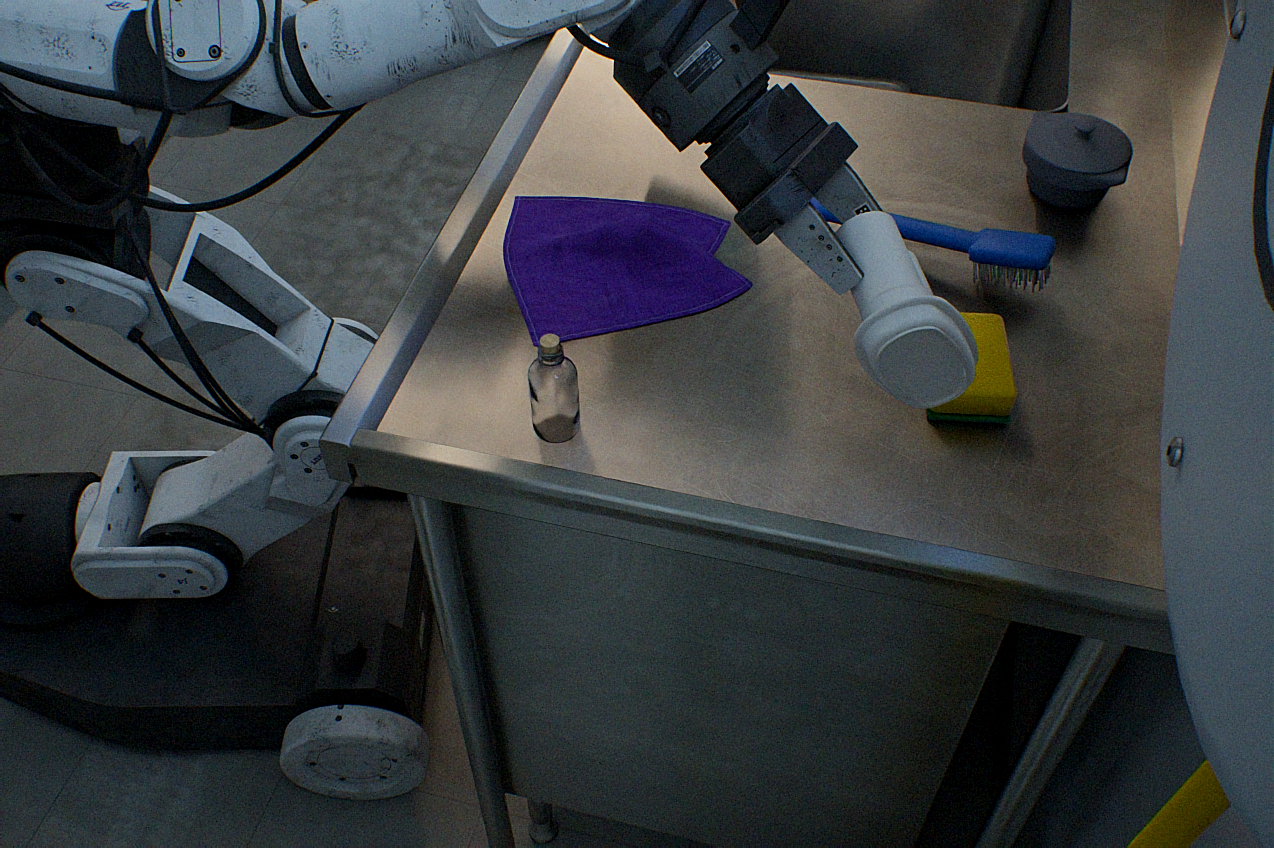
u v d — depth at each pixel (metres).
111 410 2.228
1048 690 1.501
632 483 0.936
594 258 1.121
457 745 1.774
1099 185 1.136
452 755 1.764
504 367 1.037
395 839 1.679
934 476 0.954
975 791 1.723
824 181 0.761
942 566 0.883
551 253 1.128
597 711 1.296
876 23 1.796
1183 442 0.377
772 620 1.080
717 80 0.742
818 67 1.872
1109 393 1.014
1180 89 1.267
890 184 1.208
